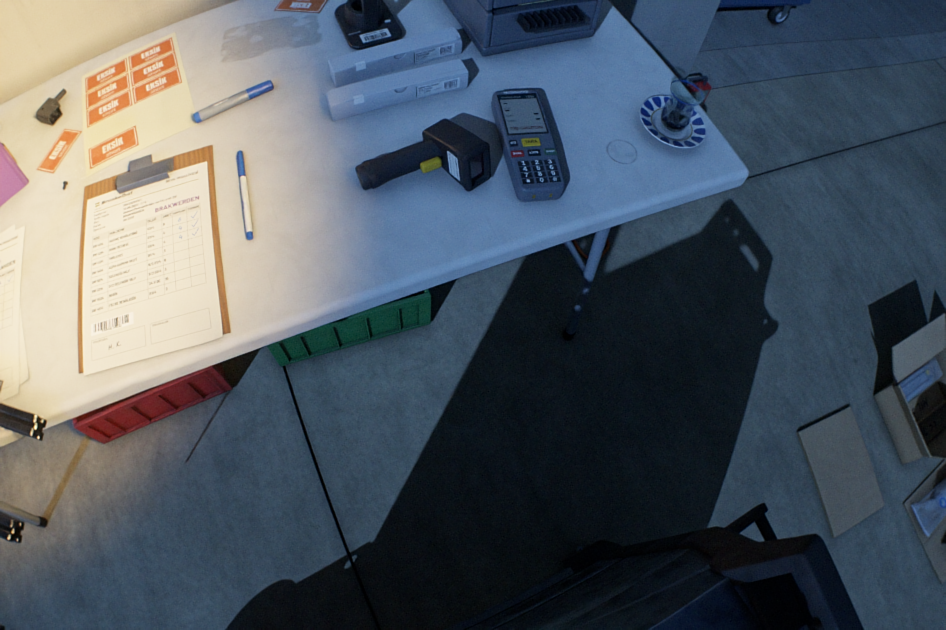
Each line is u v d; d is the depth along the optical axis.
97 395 0.679
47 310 0.718
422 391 1.471
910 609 1.243
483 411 1.458
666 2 1.494
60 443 1.351
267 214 0.793
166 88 0.895
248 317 0.729
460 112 0.883
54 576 1.201
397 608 1.256
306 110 0.875
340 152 0.842
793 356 1.556
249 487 1.350
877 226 1.786
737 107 1.959
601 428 1.452
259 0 1.000
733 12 2.241
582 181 0.839
